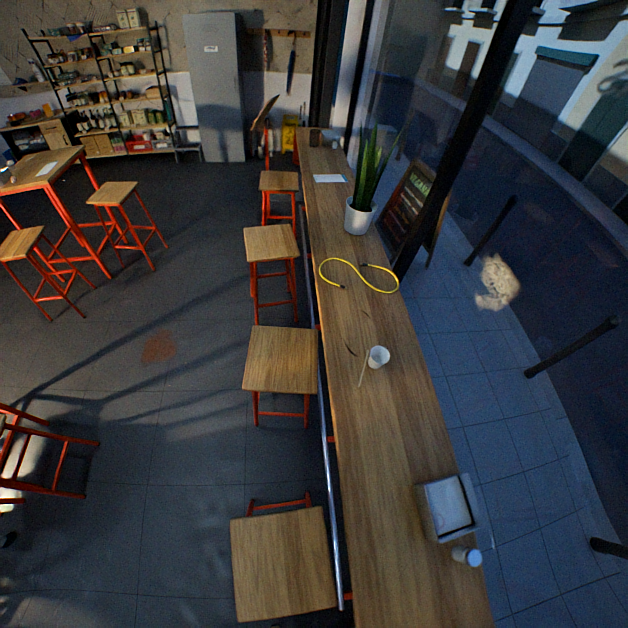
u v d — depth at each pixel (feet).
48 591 3.087
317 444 5.223
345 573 3.886
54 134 9.667
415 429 2.338
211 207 9.801
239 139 11.365
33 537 3.471
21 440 4.423
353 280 3.410
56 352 5.748
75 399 5.166
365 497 1.975
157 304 6.916
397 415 2.408
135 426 5.038
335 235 3.945
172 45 8.849
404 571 1.653
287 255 4.960
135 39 8.320
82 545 3.585
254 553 2.321
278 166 12.316
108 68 8.993
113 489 4.275
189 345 6.288
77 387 5.331
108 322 6.428
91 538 3.690
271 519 2.532
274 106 11.635
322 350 6.546
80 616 2.980
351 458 2.153
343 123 7.259
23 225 8.570
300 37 9.220
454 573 1.634
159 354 6.064
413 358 2.793
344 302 3.175
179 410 5.351
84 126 10.233
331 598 2.113
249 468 4.837
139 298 6.979
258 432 5.262
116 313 6.616
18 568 3.186
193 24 7.391
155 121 10.813
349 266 3.561
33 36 7.398
